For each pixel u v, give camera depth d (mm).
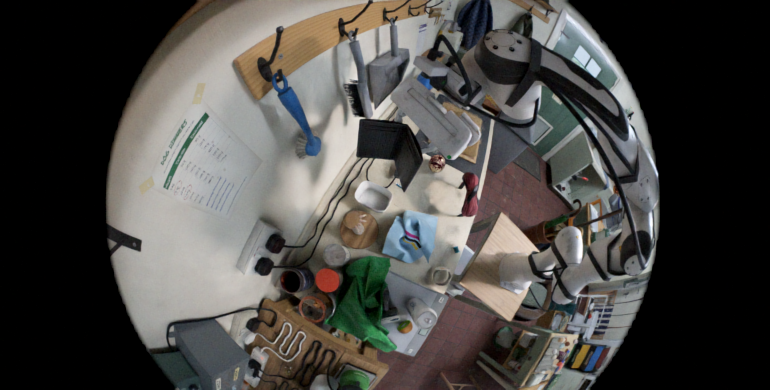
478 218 1501
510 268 557
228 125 186
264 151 297
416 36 586
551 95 992
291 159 394
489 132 856
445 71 178
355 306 492
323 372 386
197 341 121
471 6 637
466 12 732
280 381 344
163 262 104
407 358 1102
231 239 289
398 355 1114
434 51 156
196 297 186
